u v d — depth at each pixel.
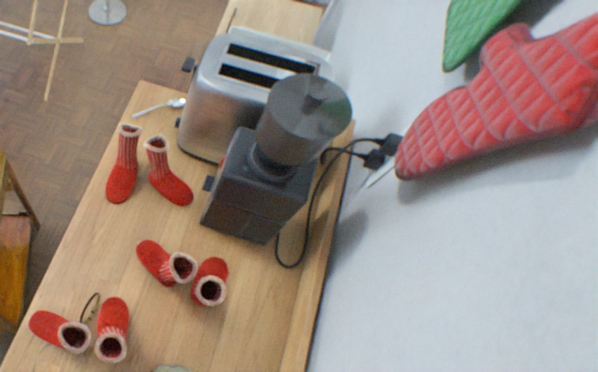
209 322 0.661
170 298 0.676
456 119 0.389
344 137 0.733
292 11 1.315
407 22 0.717
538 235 0.300
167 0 2.251
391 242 0.500
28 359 0.638
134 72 2.051
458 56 0.445
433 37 0.593
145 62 2.077
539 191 0.313
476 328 0.325
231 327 0.659
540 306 0.278
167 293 0.680
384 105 0.683
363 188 0.643
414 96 0.584
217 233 0.722
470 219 0.377
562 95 0.274
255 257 0.705
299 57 0.625
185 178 0.765
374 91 0.755
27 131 1.911
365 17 1.013
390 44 0.762
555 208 0.294
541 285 0.283
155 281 0.688
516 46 0.345
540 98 0.292
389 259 0.491
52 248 1.686
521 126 0.304
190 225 0.728
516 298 0.299
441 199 0.432
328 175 0.745
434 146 0.410
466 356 0.324
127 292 0.680
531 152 0.335
